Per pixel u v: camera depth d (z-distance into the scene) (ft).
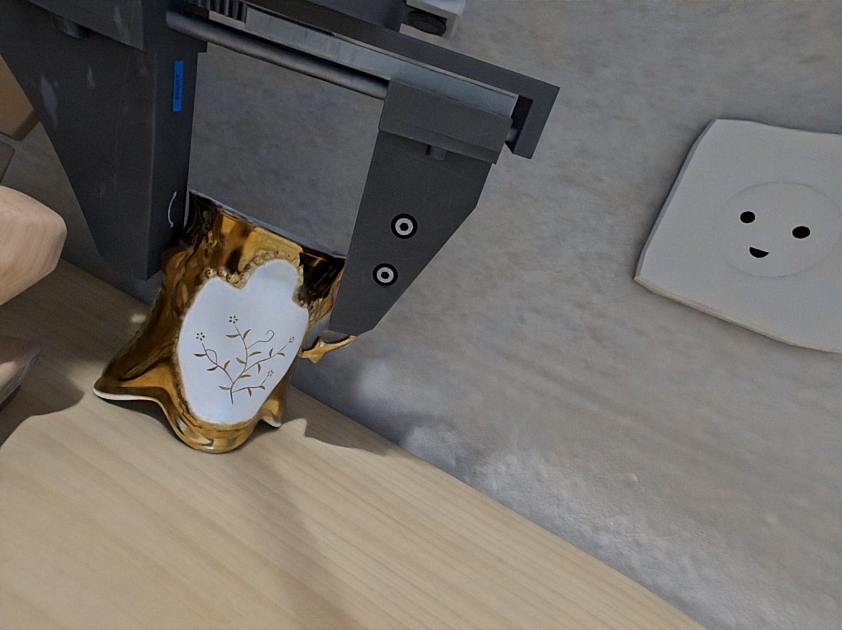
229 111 1.003
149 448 0.492
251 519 0.452
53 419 0.478
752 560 0.704
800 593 0.692
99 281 0.971
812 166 0.691
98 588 0.330
